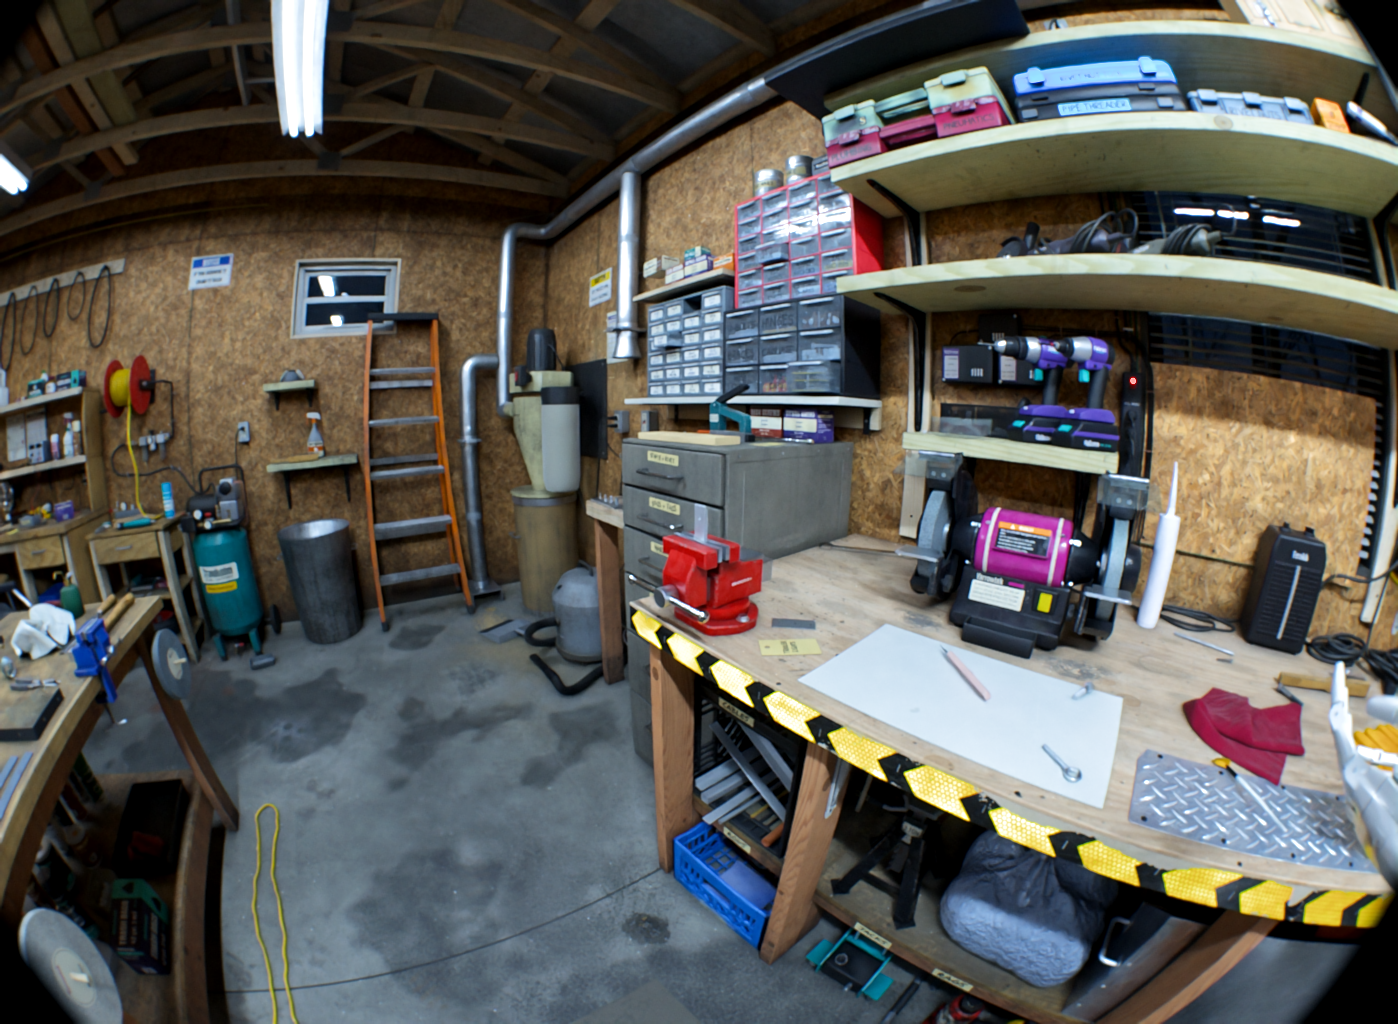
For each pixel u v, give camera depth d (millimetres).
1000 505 1018
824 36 1105
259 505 2025
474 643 2291
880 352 1240
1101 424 663
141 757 755
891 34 610
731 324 1462
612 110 1967
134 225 1069
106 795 384
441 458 2764
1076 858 264
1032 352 762
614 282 2321
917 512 1194
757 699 630
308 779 1096
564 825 1174
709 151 1651
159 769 767
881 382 1255
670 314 1718
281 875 677
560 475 2388
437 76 1664
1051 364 760
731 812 930
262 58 1094
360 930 626
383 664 1956
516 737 1582
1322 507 323
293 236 1869
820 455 1215
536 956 705
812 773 594
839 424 1367
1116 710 414
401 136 2114
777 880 952
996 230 903
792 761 1114
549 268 2990
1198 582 606
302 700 1520
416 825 1057
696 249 1585
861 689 574
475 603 2806
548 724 1685
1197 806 209
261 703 1404
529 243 2872
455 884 877
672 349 1754
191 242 1413
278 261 1849
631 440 1305
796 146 1324
